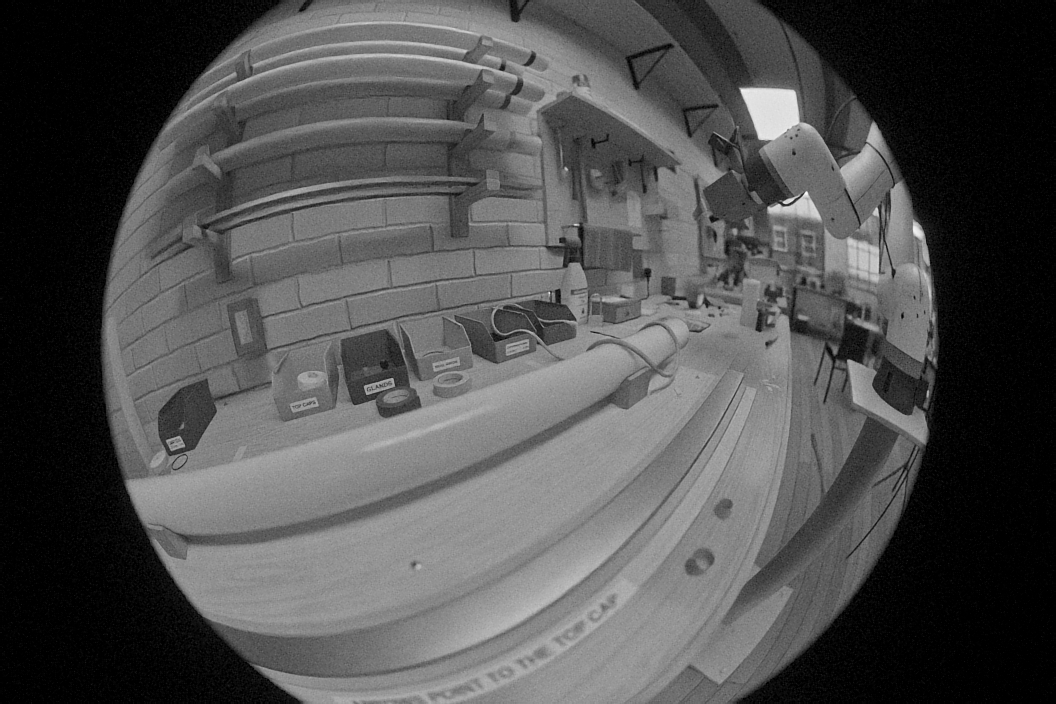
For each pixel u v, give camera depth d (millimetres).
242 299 331
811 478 739
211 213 242
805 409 1320
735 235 2411
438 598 99
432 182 449
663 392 323
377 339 512
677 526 138
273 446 243
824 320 2898
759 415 256
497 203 678
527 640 77
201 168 121
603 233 822
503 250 727
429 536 150
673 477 174
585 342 597
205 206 221
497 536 153
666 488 165
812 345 2549
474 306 716
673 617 81
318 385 366
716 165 1754
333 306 503
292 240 407
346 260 497
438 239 613
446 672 51
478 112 560
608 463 216
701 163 1528
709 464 187
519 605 96
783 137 170
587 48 671
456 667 56
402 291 594
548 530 156
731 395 270
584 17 521
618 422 274
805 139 128
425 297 631
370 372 452
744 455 202
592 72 728
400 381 403
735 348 491
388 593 100
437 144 535
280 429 282
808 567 296
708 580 98
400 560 127
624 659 62
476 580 113
